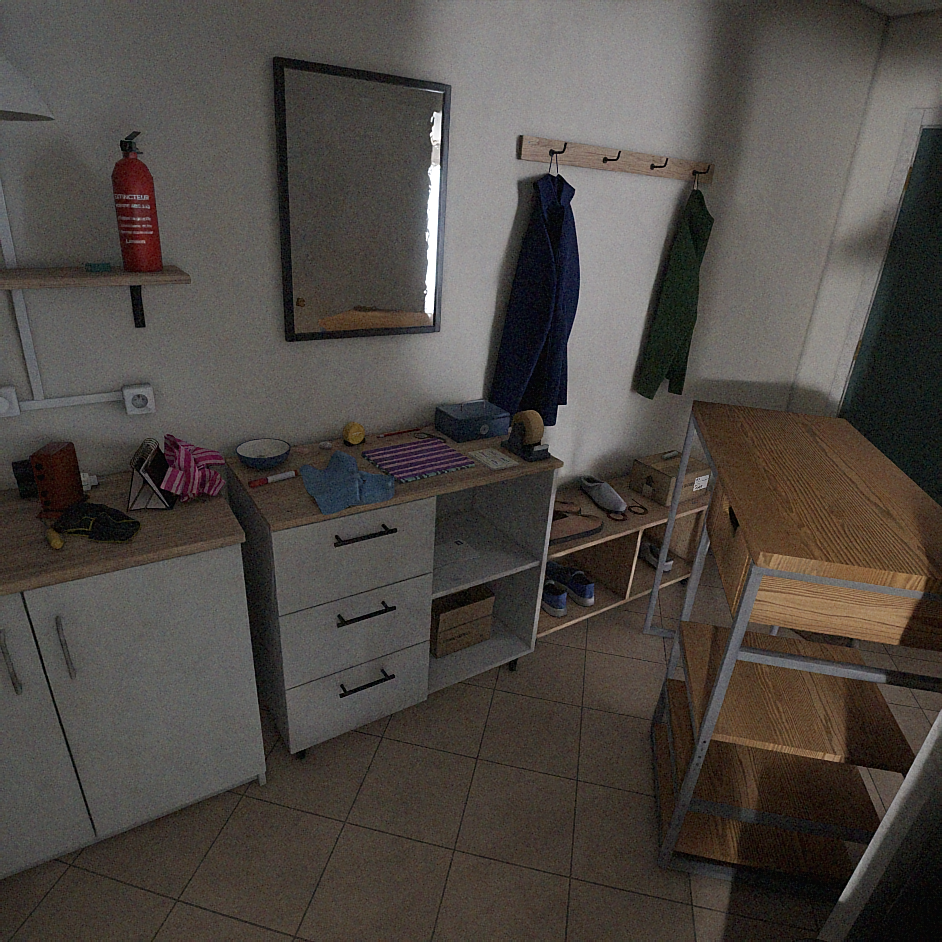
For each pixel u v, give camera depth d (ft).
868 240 9.495
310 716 5.609
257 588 5.522
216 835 5.214
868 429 10.013
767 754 5.336
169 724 4.831
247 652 4.981
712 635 5.700
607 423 8.602
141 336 5.037
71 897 4.627
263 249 5.302
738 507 4.476
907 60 8.564
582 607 8.085
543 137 6.365
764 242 9.009
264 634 5.634
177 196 4.796
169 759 4.954
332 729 5.825
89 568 4.012
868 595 3.921
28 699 4.136
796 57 7.937
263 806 5.506
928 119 8.470
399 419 6.721
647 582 8.721
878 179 9.207
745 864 5.083
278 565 4.827
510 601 7.359
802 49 7.942
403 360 6.472
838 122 8.923
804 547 3.917
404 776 5.909
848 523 4.273
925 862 3.550
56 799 4.529
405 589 5.655
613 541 8.319
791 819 4.740
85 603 4.114
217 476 5.099
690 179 7.641
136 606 4.321
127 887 4.742
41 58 4.025
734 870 5.101
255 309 5.458
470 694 6.969
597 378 8.156
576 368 7.878
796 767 5.217
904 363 9.382
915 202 8.849
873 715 4.845
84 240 4.569
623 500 8.070
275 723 6.399
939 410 9.067
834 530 4.162
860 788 5.036
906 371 9.378
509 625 7.472
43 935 4.355
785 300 9.859
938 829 3.379
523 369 6.908
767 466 5.176
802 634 8.286
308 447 6.105
